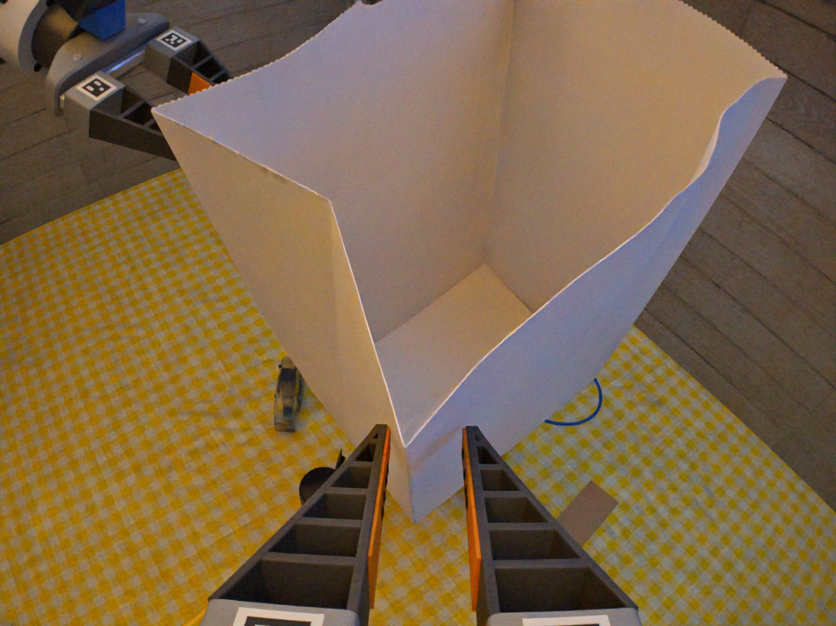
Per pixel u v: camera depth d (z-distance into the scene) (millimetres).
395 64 265
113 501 688
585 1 254
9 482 685
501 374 191
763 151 625
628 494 744
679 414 831
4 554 620
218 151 190
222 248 998
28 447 722
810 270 637
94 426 756
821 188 581
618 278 211
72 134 947
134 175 1089
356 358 232
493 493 160
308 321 282
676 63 242
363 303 469
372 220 371
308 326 289
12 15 299
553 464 769
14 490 678
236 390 813
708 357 835
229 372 832
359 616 116
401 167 345
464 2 271
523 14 307
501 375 193
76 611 590
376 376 179
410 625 624
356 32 224
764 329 731
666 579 667
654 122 280
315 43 205
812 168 580
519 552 147
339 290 214
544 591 132
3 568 608
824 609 631
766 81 202
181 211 1058
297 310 282
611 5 242
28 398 773
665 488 751
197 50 376
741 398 810
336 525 145
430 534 697
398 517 710
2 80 796
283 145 247
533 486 747
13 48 310
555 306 171
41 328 858
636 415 826
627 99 282
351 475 175
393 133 310
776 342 721
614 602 119
